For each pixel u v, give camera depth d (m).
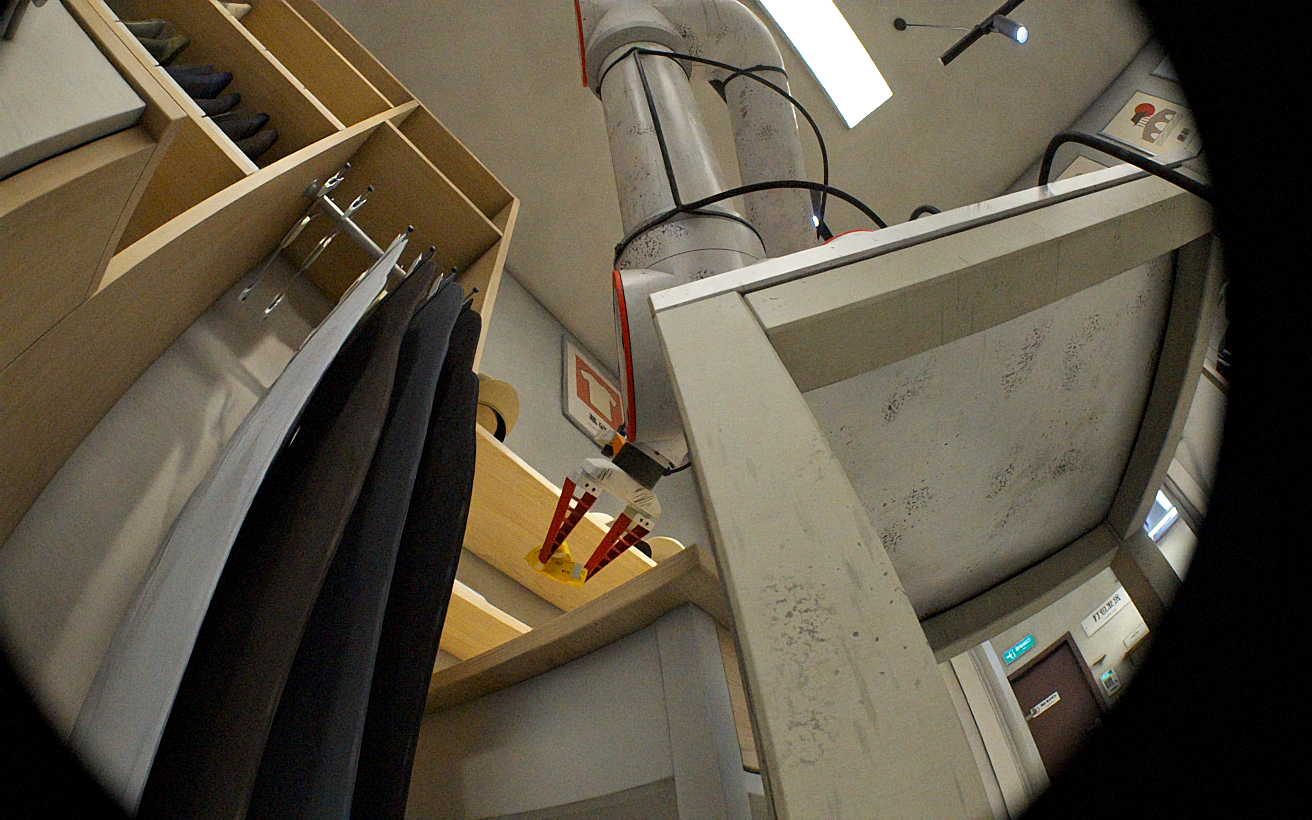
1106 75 2.052
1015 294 0.166
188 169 0.655
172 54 0.810
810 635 0.083
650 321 0.347
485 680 0.472
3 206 0.172
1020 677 3.462
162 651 0.203
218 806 0.164
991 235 0.173
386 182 1.282
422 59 2.192
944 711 0.061
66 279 0.296
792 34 2.114
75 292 0.326
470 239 1.354
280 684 0.225
